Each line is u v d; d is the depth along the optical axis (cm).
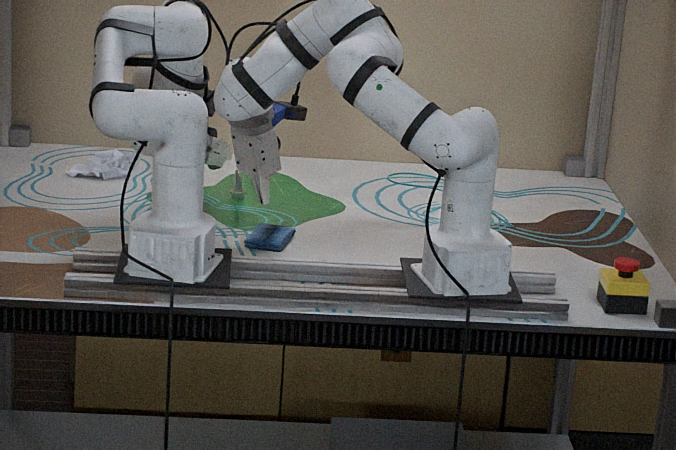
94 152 328.3
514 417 365.6
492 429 366.4
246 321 248.5
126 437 336.7
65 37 325.1
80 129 331.4
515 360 361.0
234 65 260.3
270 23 263.5
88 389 360.1
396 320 251.1
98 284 250.2
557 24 327.6
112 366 358.5
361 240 286.1
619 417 366.3
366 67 242.6
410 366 360.7
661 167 288.8
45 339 443.0
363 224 294.9
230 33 326.0
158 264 249.5
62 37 325.1
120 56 254.0
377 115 243.5
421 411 364.4
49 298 249.6
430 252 254.4
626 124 317.0
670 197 281.7
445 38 327.8
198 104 247.4
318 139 333.8
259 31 326.0
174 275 249.6
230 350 358.1
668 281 276.0
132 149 332.2
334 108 331.7
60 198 297.8
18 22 323.9
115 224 285.7
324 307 252.7
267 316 249.1
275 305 252.3
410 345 250.7
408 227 294.9
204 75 278.3
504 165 336.9
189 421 345.9
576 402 364.8
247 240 278.1
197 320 248.2
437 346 251.2
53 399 406.6
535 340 251.2
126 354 357.6
